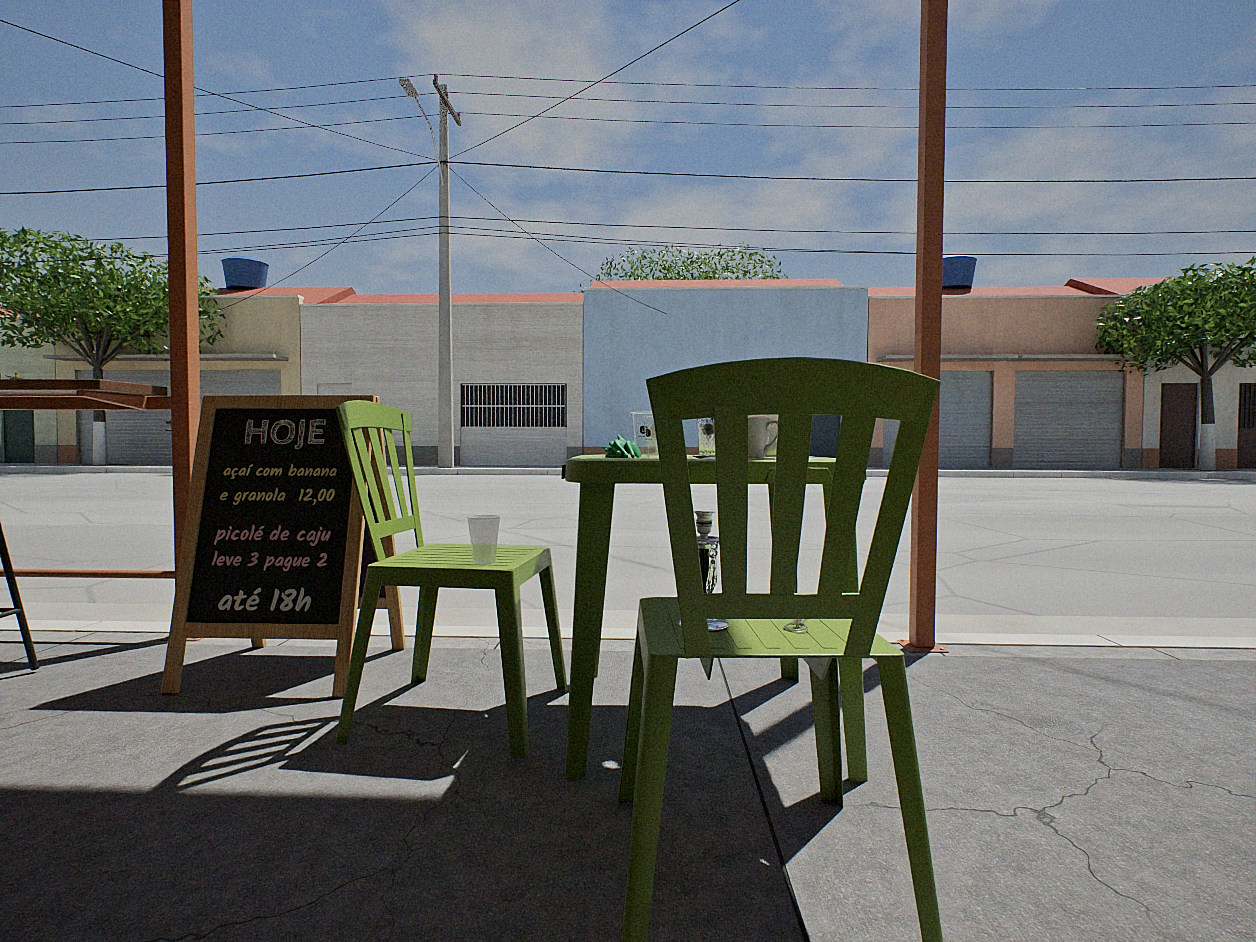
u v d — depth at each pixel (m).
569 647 2.526
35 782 1.520
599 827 1.349
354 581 2.087
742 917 1.095
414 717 1.883
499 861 1.239
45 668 2.277
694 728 1.816
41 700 1.998
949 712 1.929
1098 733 1.793
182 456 2.599
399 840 1.303
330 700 2.004
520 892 1.154
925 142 2.445
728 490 0.948
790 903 1.129
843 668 1.536
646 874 0.978
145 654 2.429
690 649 1.013
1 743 1.714
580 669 1.539
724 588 0.988
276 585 2.102
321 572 2.105
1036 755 1.666
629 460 1.512
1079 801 1.453
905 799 0.994
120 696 2.031
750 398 0.912
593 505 1.543
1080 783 1.529
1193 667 2.322
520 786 1.509
